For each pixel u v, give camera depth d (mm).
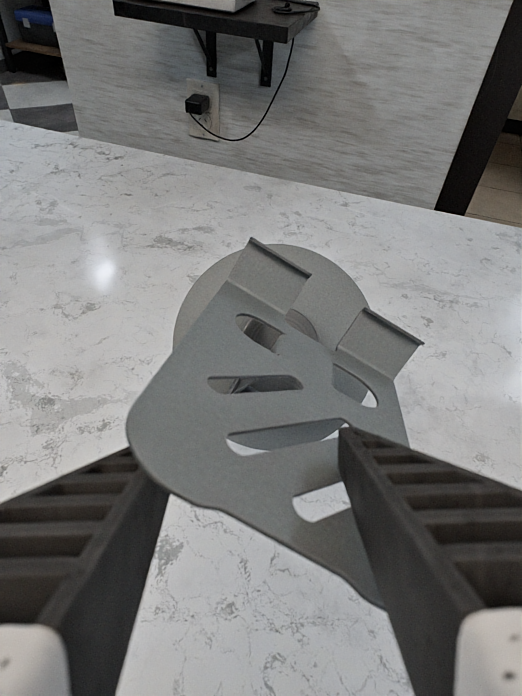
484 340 513
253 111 999
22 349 467
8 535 69
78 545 69
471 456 410
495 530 70
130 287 541
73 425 409
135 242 603
